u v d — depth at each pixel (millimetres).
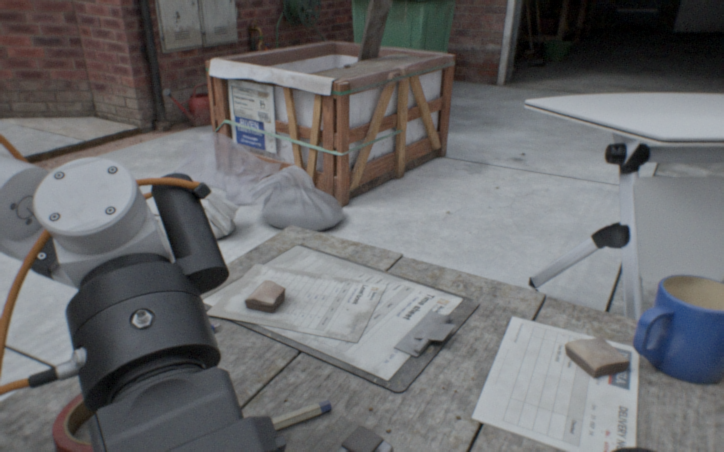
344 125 2998
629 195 1841
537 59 7803
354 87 3036
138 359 371
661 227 1836
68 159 3830
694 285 708
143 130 4417
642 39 9412
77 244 405
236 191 3368
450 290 849
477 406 628
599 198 3334
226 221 2742
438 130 3988
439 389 654
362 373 672
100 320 385
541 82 6393
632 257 1873
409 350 707
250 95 3331
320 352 706
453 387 658
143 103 4360
